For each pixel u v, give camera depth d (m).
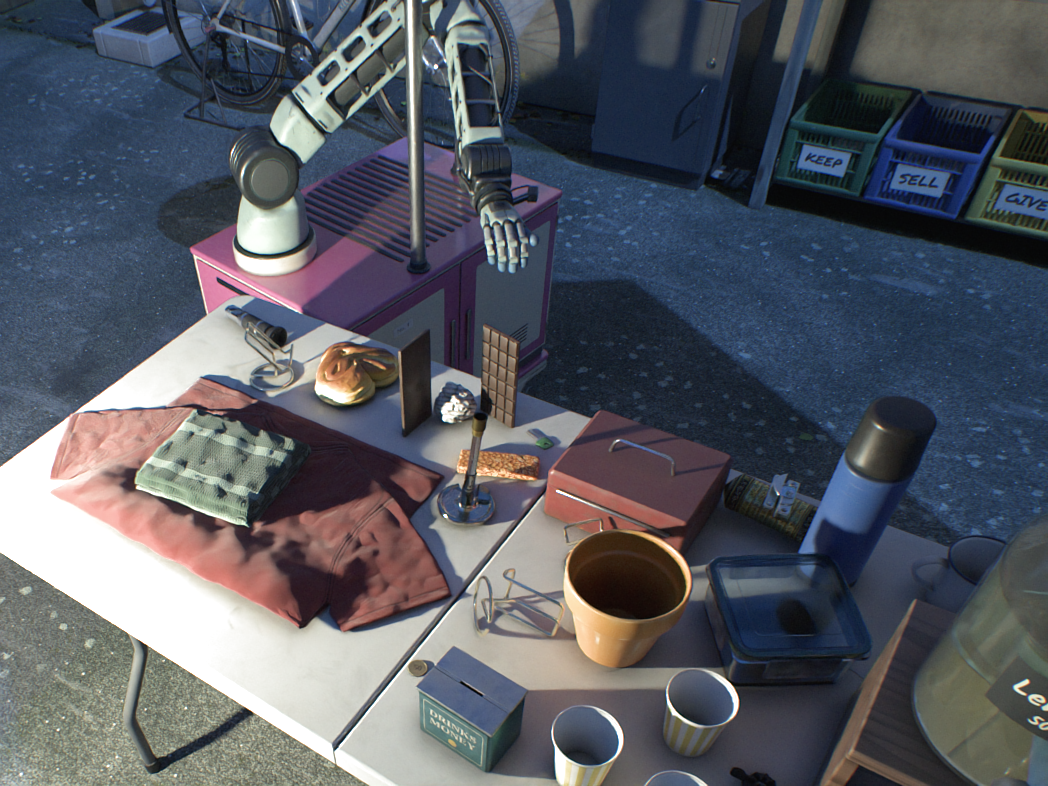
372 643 1.138
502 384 1.347
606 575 1.100
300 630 1.161
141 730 1.767
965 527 2.144
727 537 1.211
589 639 1.053
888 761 0.783
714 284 2.899
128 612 1.203
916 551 1.171
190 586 1.226
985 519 2.156
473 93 1.582
